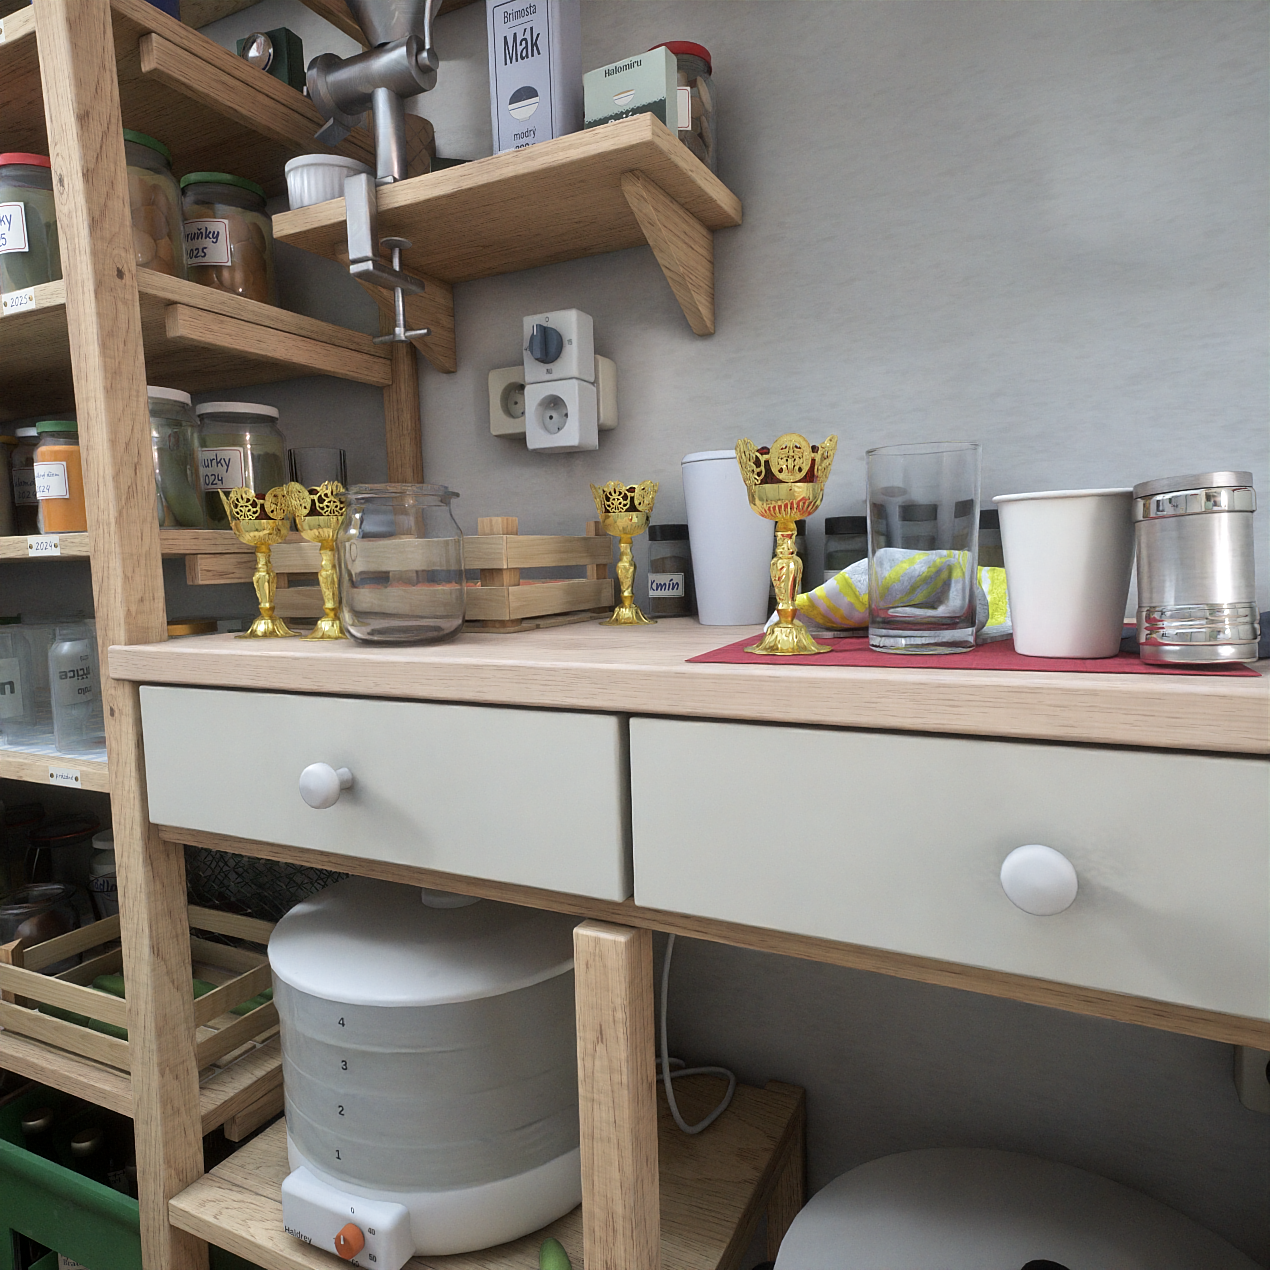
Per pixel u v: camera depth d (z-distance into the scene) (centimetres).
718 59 87.4
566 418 91.8
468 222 85.2
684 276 83.1
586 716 55.3
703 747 51.8
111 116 74.2
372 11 81.1
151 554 77.5
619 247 93.0
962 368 80.0
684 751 52.4
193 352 101.2
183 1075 81.5
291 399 117.7
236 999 94.6
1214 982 41.3
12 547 89.3
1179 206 71.7
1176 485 43.3
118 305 74.7
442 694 60.0
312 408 116.1
